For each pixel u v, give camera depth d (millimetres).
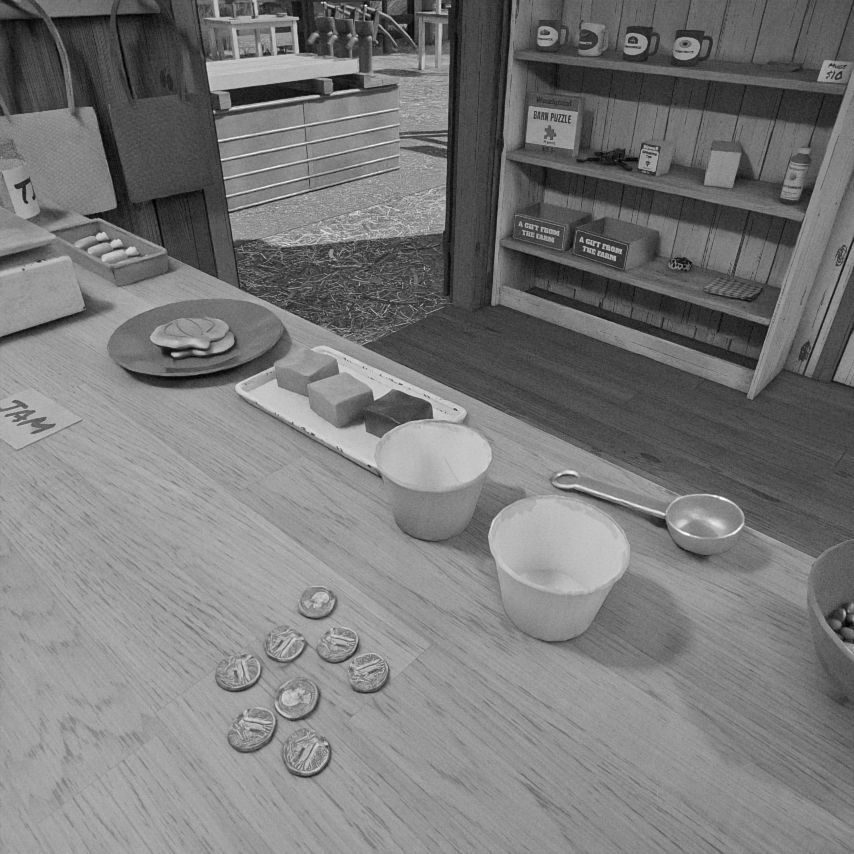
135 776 354
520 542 458
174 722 379
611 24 2443
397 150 4800
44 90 1450
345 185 4531
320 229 3809
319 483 552
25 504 527
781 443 2155
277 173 4149
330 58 4399
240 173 3965
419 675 406
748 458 2089
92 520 513
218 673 402
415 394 651
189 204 1793
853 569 422
